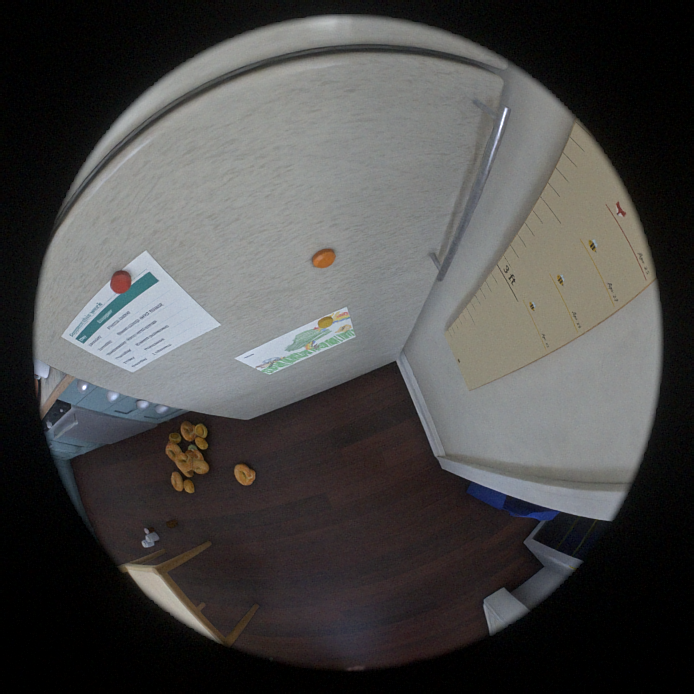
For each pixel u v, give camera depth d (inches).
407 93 5.73
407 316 27.53
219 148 5.70
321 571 37.57
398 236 14.13
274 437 45.97
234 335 16.83
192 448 44.07
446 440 37.33
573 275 7.84
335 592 35.66
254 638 28.25
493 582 32.52
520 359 14.23
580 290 7.67
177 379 18.70
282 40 2.77
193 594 32.66
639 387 4.72
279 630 30.59
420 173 9.94
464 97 5.87
